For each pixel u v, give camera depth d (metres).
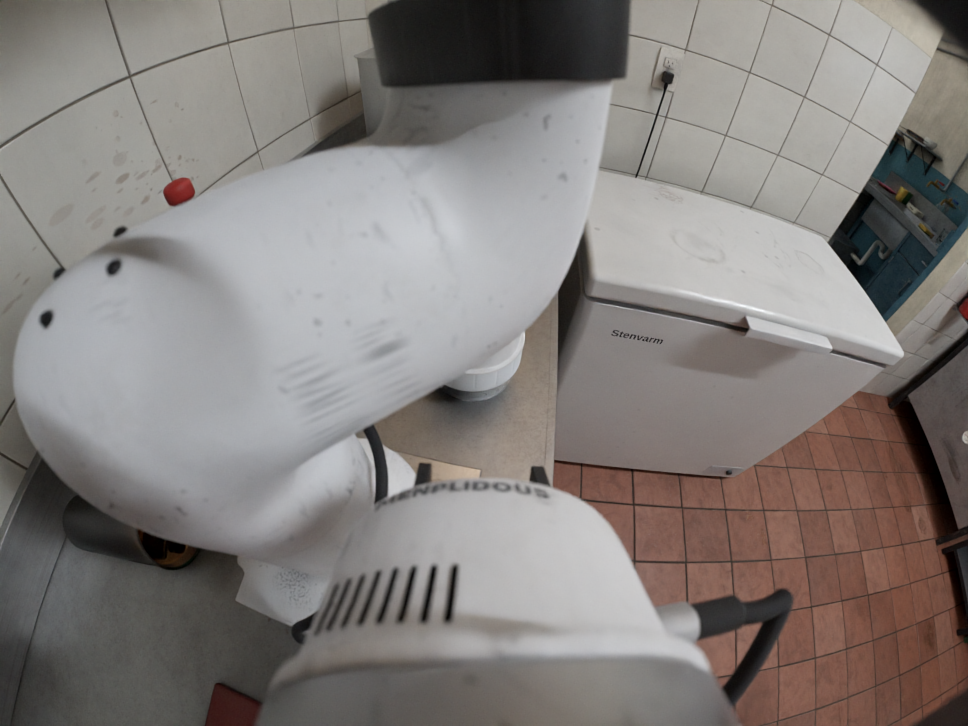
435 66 0.061
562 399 0.902
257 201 0.061
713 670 0.794
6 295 0.176
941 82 0.914
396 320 0.072
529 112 0.063
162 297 0.050
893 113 0.516
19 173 0.158
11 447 0.189
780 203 0.900
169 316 0.051
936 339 1.046
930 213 1.348
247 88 0.439
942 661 0.533
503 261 0.080
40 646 0.156
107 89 0.218
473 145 0.070
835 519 1.068
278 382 0.063
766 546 1.036
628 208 0.742
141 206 0.327
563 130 0.066
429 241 0.072
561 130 0.066
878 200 1.522
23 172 0.162
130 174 0.296
